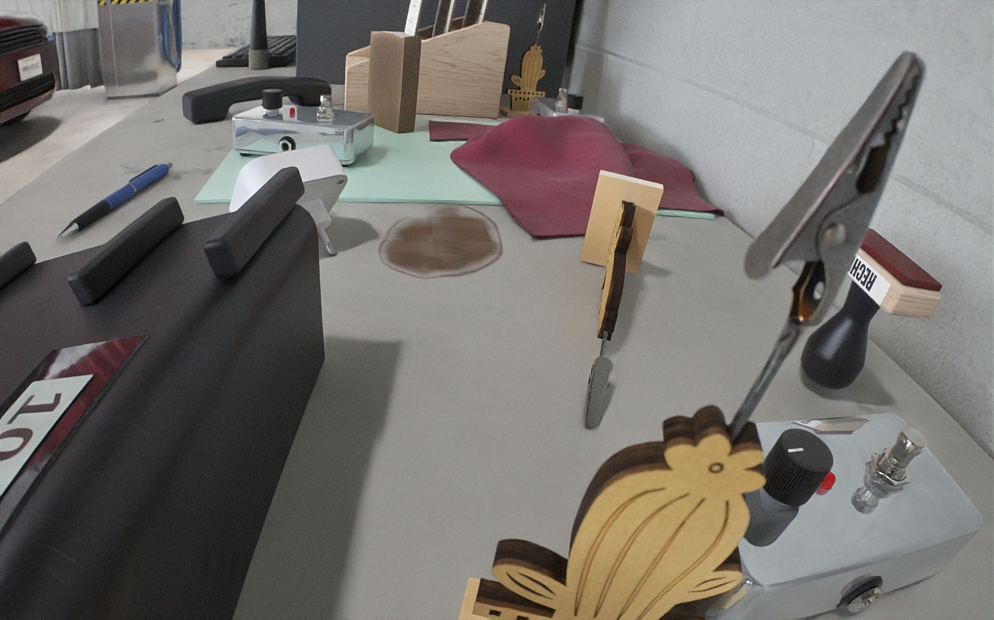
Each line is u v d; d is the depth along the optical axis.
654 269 0.333
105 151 0.415
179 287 0.127
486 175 0.426
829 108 0.330
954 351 0.245
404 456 0.181
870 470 0.149
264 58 0.811
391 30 0.706
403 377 0.216
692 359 0.253
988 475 0.198
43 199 0.319
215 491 0.109
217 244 0.120
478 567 0.148
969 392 0.234
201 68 6.042
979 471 0.200
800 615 0.129
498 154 0.457
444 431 0.194
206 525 0.104
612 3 0.649
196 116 0.494
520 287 0.290
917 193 0.267
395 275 0.284
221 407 0.111
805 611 0.128
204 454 0.103
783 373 0.253
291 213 0.168
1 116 2.676
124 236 0.144
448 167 0.439
